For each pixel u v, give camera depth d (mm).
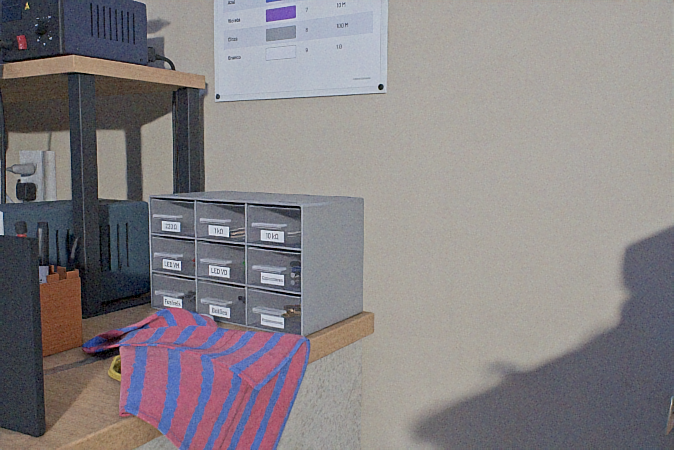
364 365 923
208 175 1060
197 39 1048
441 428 863
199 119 1061
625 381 730
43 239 737
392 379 899
